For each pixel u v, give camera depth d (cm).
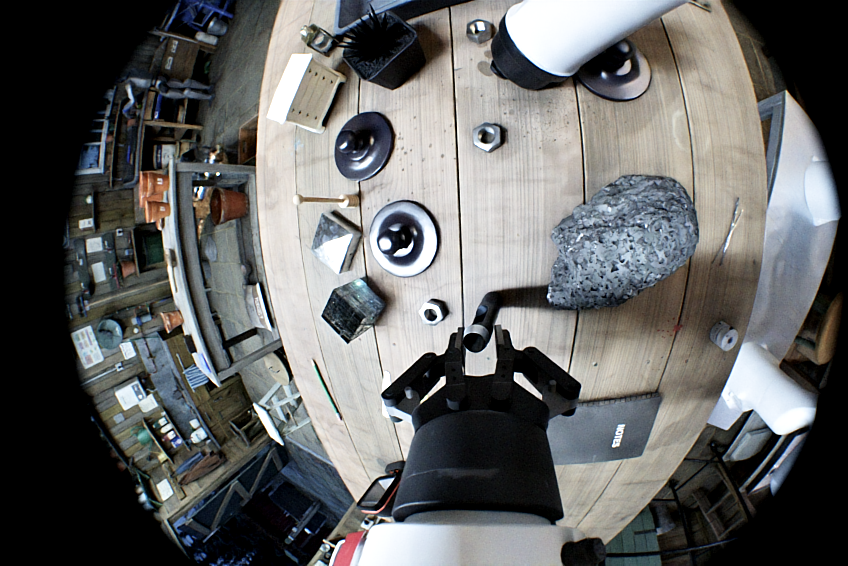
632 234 15.4
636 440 27.1
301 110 26.5
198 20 114.5
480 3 21.2
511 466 7.1
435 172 29.1
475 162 27.4
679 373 24.4
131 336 128.4
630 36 17.1
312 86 25.2
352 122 29.9
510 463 7.3
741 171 16.3
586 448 30.0
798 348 45.4
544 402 12.8
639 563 62.6
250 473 191.3
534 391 31.7
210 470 145.9
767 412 18.5
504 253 28.8
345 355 41.4
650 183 16.6
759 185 15.4
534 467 7.3
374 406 42.6
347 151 27.8
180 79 122.7
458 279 31.3
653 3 6.5
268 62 33.4
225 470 158.9
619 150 22.0
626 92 19.2
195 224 81.5
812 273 20.4
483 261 29.8
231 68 141.7
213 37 134.7
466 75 24.9
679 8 12.3
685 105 17.5
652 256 14.9
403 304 34.7
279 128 35.5
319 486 273.7
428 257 31.0
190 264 79.0
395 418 14.7
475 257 30.0
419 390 16.6
